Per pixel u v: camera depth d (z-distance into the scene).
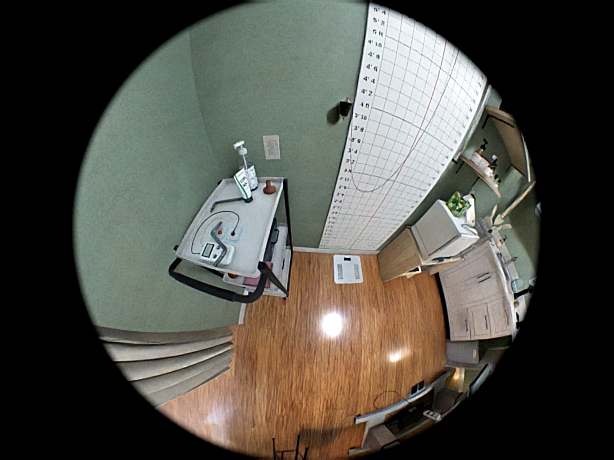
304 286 1.054
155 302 0.180
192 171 0.356
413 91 0.178
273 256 0.712
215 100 0.252
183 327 0.265
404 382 0.389
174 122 0.185
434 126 0.250
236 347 0.655
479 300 0.346
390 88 0.204
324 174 0.568
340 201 0.692
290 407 0.348
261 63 0.171
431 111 0.207
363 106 0.288
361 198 0.659
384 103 0.258
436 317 0.752
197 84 0.167
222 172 0.552
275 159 0.511
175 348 0.171
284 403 0.372
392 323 0.816
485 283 0.339
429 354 0.506
